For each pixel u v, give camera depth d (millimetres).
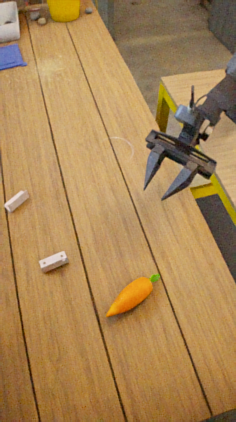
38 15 1242
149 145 678
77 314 636
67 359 590
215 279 679
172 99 1033
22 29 1217
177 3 3212
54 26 1226
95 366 584
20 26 1231
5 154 859
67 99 981
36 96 989
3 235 728
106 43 1156
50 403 547
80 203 777
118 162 851
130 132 907
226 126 960
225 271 689
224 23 2649
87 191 796
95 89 1008
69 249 713
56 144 879
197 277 681
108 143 883
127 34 2835
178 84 1064
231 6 2480
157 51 2688
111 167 838
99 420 533
